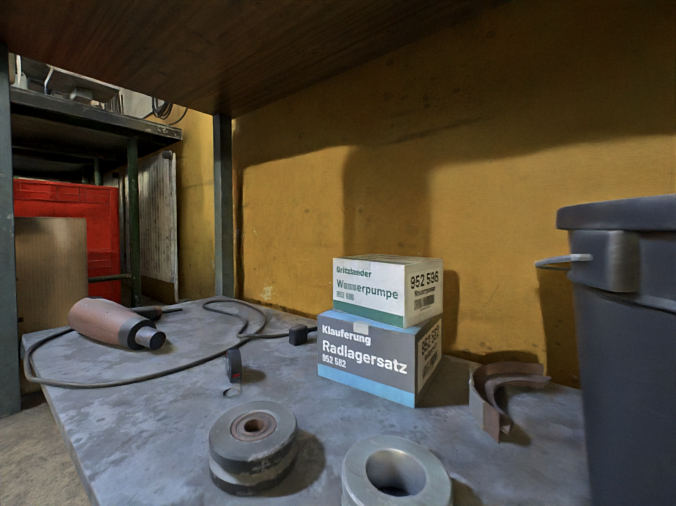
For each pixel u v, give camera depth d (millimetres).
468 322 633
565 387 441
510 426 326
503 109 582
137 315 608
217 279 1090
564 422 362
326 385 450
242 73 791
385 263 427
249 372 492
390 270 421
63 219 797
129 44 664
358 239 809
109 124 1304
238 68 766
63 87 1313
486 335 611
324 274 892
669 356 132
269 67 762
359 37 644
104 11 563
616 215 145
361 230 802
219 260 1078
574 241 169
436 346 481
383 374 414
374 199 774
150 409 393
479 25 606
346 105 824
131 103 1872
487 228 605
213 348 591
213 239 1301
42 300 767
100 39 646
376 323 434
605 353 168
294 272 975
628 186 474
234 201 1189
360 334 433
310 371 494
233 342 622
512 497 262
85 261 835
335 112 849
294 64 749
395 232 738
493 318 602
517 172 570
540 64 543
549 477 283
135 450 320
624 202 141
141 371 497
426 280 448
